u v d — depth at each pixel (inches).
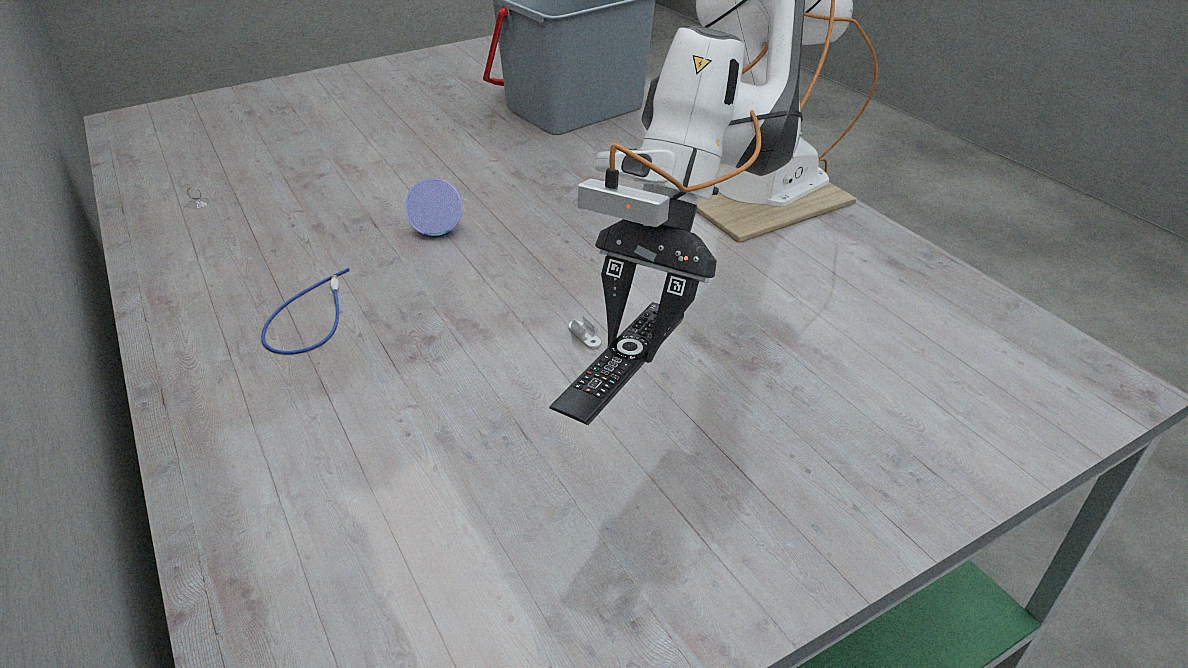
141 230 57.73
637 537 35.95
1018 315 48.52
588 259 53.91
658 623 32.56
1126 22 108.48
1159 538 70.97
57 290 47.46
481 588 33.95
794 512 36.94
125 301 50.76
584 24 64.28
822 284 51.32
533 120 70.90
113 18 114.41
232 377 44.83
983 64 129.30
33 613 23.54
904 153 132.50
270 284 52.05
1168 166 109.94
